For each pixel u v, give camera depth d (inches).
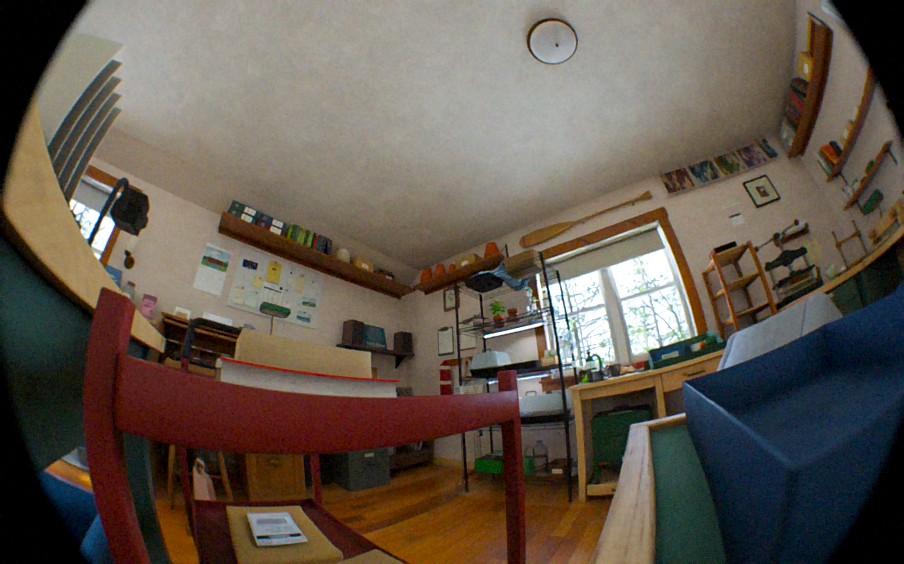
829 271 18.16
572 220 94.28
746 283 44.83
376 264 122.68
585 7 30.60
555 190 87.18
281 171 68.40
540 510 46.30
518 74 48.64
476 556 30.12
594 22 33.49
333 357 11.71
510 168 77.80
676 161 68.08
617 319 75.30
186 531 13.93
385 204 90.30
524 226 107.51
